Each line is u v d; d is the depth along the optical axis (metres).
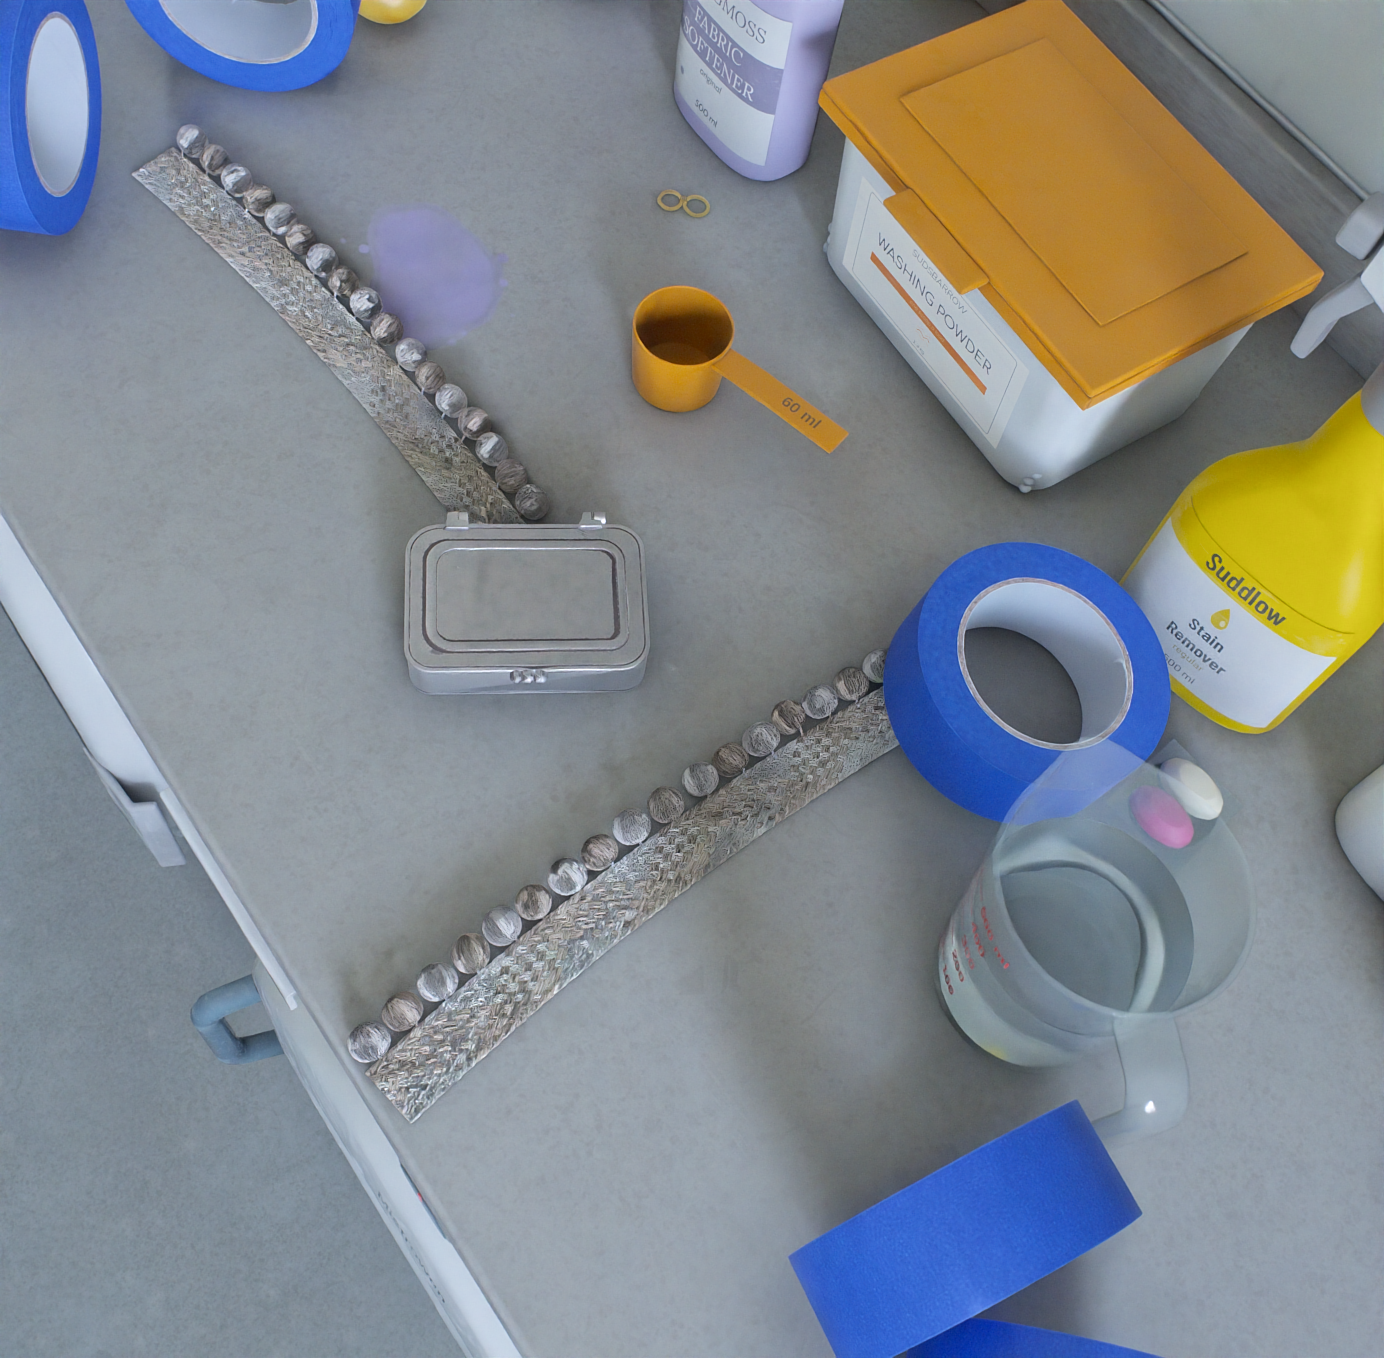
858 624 0.715
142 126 0.800
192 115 0.807
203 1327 1.374
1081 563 0.686
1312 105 0.776
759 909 0.648
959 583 0.665
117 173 0.784
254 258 0.767
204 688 0.664
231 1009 0.972
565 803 0.659
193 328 0.747
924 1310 0.485
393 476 0.722
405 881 0.636
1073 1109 0.526
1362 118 0.756
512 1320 0.567
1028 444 0.722
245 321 0.752
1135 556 0.749
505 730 0.671
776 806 0.667
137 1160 1.430
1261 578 0.628
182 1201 1.418
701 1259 0.583
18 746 1.595
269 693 0.667
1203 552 0.644
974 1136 0.615
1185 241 0.692
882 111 0.710
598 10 0.875
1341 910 0.677
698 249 0.805
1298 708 0.721
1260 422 0.795
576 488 0.731
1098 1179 0.509
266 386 0.737
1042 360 0.668
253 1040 1.080
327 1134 1.458
